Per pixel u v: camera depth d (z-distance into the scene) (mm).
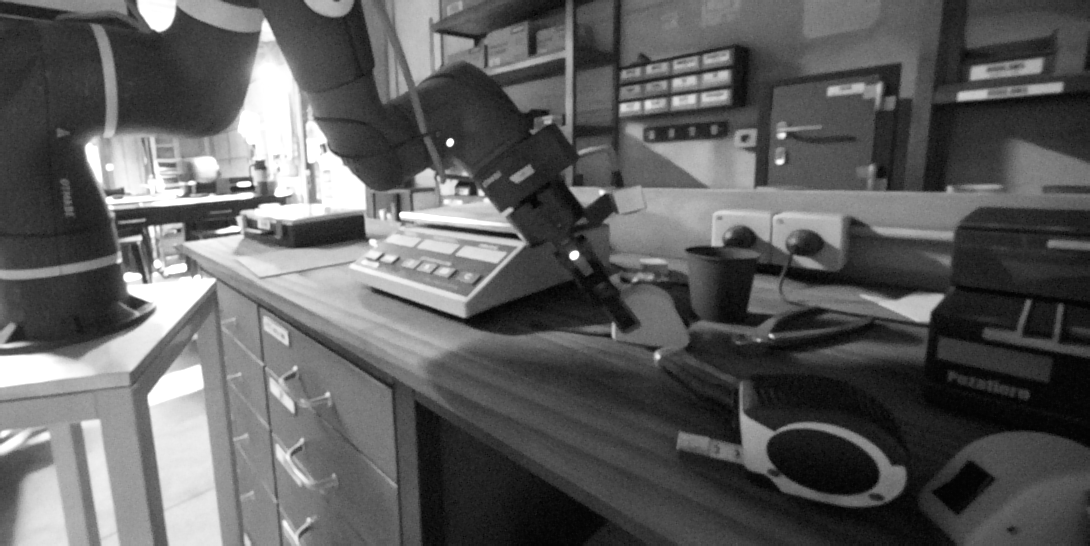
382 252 738
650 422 333
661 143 2248
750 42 1917
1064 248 306
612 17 2363
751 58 1921
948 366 320
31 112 476
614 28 2356
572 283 697
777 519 241
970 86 1209
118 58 504
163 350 546
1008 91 1161
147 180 7465
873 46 1636
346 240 1202
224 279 1094
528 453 343
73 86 481
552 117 2282
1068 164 1350
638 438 315
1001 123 1436
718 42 2008
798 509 247
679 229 807
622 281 599
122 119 527
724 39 1989
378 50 3877
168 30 556
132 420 456
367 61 389
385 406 561
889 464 218
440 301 565
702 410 344
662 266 716
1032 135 1394
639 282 589
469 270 585
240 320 1028
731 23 1962
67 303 549
